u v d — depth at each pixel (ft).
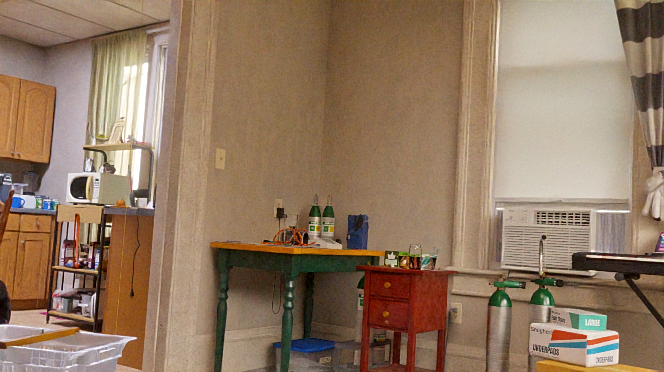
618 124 11.259
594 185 11.389
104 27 19.346
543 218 11.600
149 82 18.527
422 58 13.519
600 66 11.532
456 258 12.559
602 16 11.598
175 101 11.643
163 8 17.346
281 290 13.709
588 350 8.677
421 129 13.376
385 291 11.051
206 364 11.920
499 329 10.123
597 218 11.312
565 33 11.949
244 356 12.726
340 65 14.731
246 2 12.804
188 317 11.554
